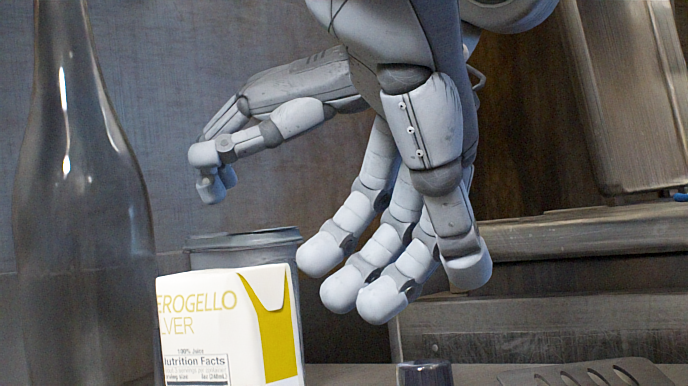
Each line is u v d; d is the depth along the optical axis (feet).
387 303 1.474
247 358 1.359
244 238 2.521
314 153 3.523
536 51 4.589
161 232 3.030
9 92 2.712
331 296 1.508
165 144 3.068
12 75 2.723
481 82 2.258
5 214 2.675
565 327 2.949
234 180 2.686
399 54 1.278
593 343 2.901
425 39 1.271
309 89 2.472
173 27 3.126
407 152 1.339
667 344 2.783
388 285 1.480
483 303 3.093
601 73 4.322
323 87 2.467
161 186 3.044
